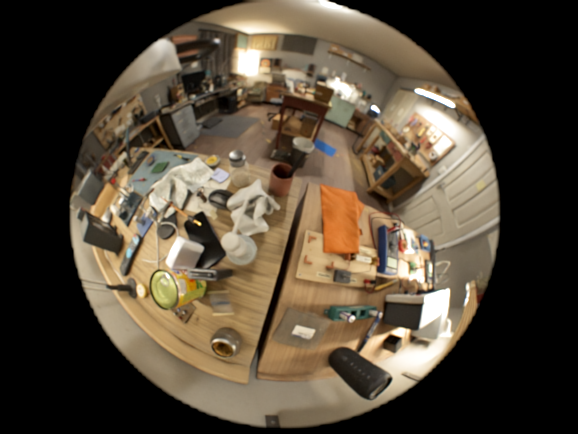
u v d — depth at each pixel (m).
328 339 0.191
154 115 0.649
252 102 2.771
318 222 0.335
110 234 0.109
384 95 1.607
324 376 0.117
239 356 0.142
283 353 0.164
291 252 0.305
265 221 0.309
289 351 0.168
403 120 1.227
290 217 0.327
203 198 0.279
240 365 0.126
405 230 0.398
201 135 1.634
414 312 0.127
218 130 1.752
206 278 0.143
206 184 0.324
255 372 0.125
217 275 0.153
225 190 0.302
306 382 0.103
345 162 1.892
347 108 2.196
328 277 0.259
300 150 1.279
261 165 1.470
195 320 0.163
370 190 1.594
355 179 1.729
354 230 0.315
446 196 0.579
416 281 0.294
